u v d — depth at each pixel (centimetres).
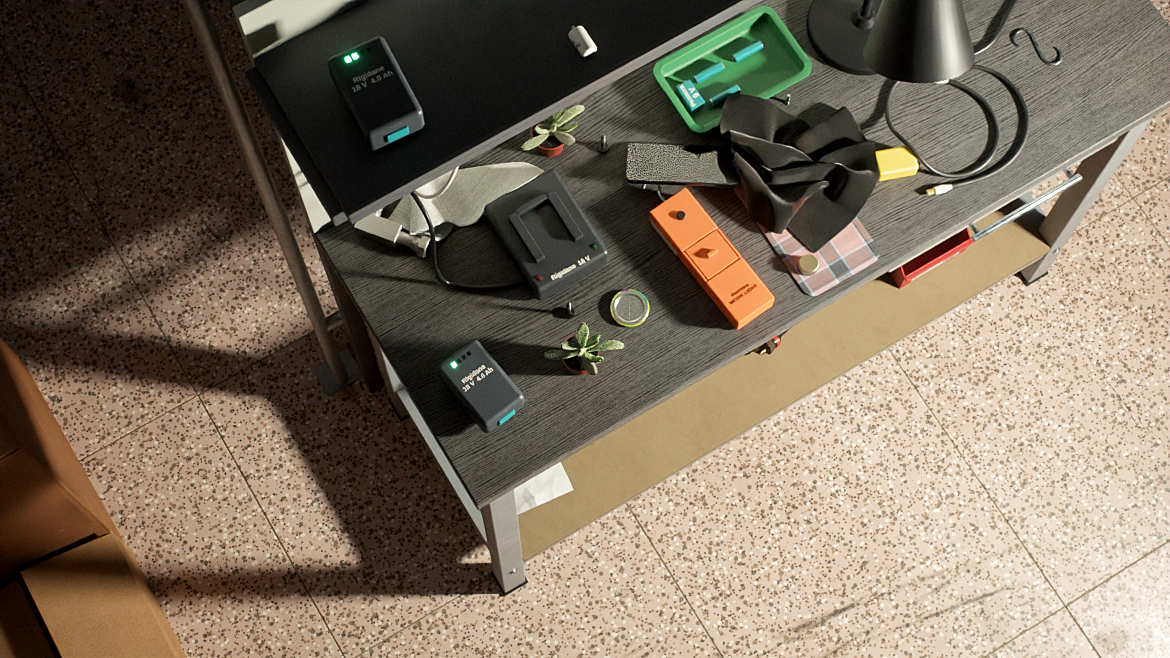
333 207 224.0
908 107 289.6
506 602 355.5
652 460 343.8
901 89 290.6
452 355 271.1
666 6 230.6
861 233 282.7
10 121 387.4
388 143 222.6
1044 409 367.7
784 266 281.3
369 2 230.7
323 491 362.4
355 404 368.0
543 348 277.2
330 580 356.9
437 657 352.2
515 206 279.0
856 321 352.4
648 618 354.6
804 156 283.5
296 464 364.1
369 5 230.6
